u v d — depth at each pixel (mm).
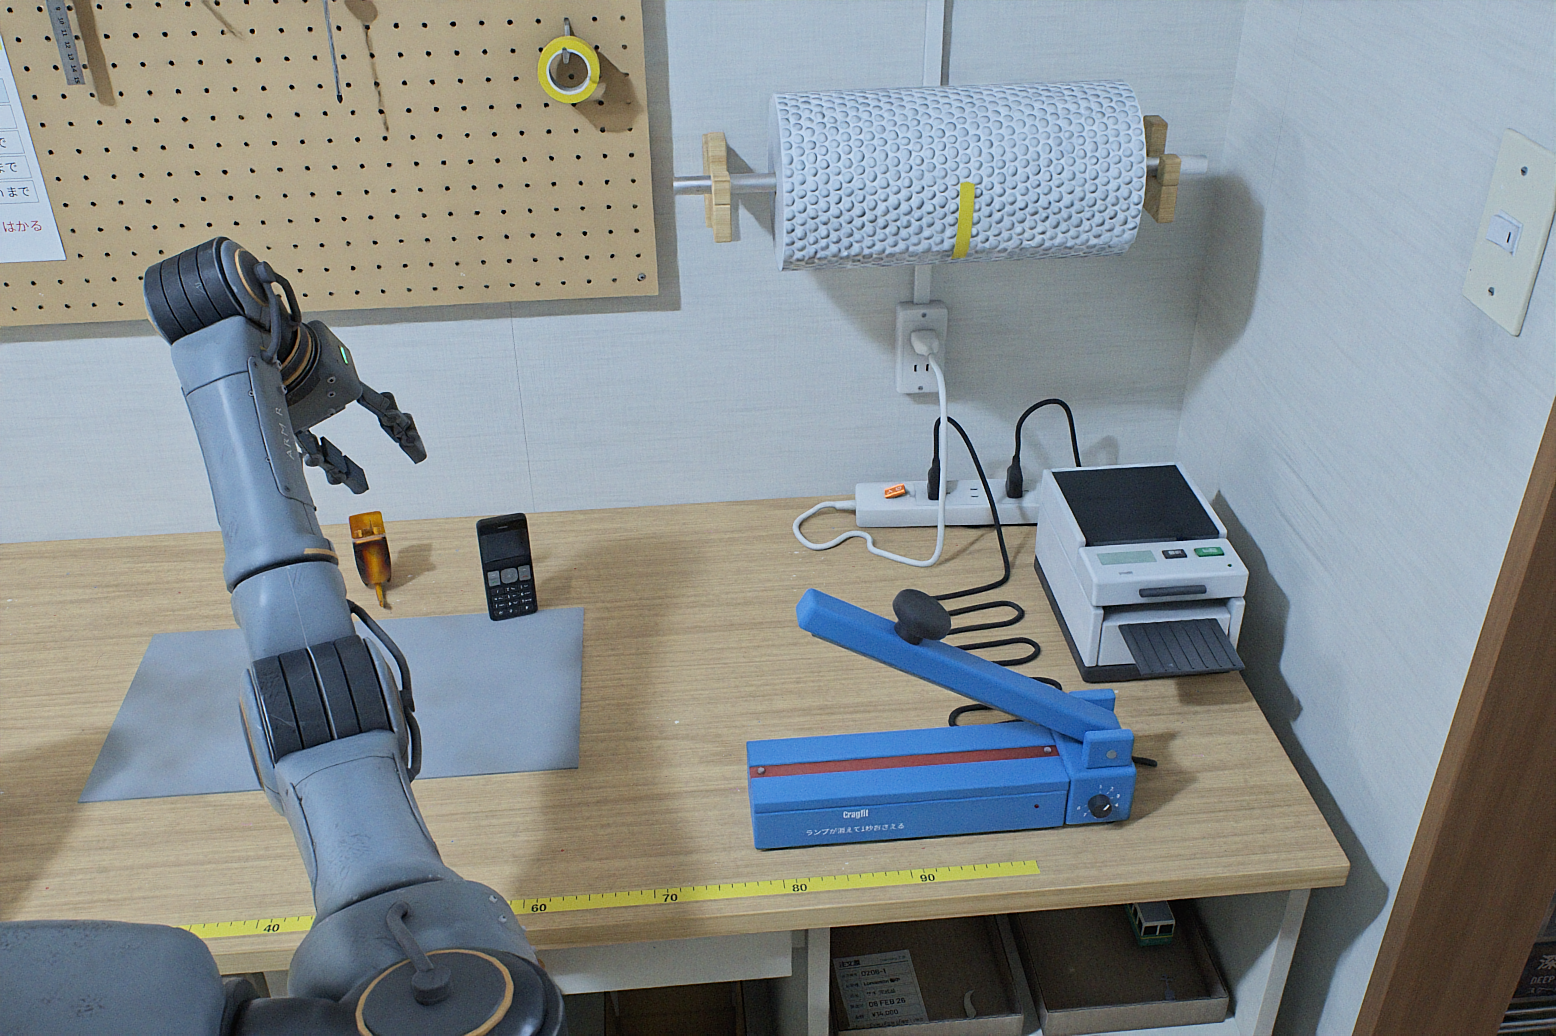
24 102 1266
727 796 1187
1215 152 1422
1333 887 1273
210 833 1157
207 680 1321
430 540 1522
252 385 919
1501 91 952
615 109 1318
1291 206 1277
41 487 1500
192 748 1242
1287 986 1385
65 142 1288
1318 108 1214
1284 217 1293
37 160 1294
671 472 1561
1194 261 1484
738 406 1525
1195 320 1521
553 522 1550
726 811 1172
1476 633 1021
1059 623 1369
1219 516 1488
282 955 1061
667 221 1408
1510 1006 1511
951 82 1360
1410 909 1120
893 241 1181
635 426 1527
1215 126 1407
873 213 1162
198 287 929
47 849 1144
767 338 1486
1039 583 1442
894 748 1153
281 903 1093
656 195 1393
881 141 1151
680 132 1362
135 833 1158
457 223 1362
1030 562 1474
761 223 1418
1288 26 1261
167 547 1516
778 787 1117
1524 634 975
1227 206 1420
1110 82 1202
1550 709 1016
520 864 1125
